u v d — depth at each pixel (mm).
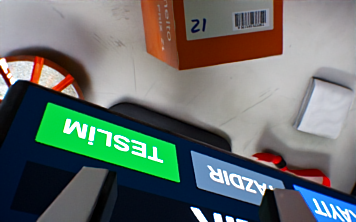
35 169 125
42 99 156
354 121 365
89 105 171
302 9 308
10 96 149
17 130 135
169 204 147
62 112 154
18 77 224
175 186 158
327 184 365
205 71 295
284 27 307
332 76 339
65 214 65
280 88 324
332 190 241
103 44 263
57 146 138
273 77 318
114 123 170
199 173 173
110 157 149
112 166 147
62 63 257
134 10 263
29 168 124
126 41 267
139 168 153
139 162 156
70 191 70
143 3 252
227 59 200
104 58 266
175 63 196
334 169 376
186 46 190
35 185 120
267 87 319
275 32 205
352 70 345
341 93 332
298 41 316
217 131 316
